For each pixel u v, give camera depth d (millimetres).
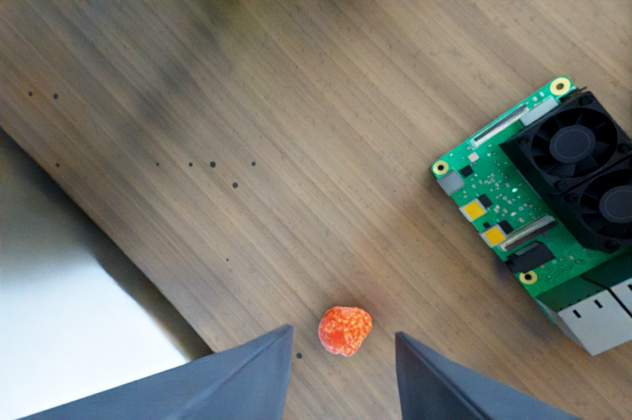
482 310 140
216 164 160
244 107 154
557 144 112
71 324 153
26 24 173
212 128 158
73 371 140
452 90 134
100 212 176
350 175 146
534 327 136
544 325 135
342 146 146
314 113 147
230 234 162
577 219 114
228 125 156
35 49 174
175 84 160
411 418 72
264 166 154
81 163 175
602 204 112
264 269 159
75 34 168
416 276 144
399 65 138
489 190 132
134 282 195
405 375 77
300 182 151
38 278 158
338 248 150
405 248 144
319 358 157
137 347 167
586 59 125
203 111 158
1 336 132
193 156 162
